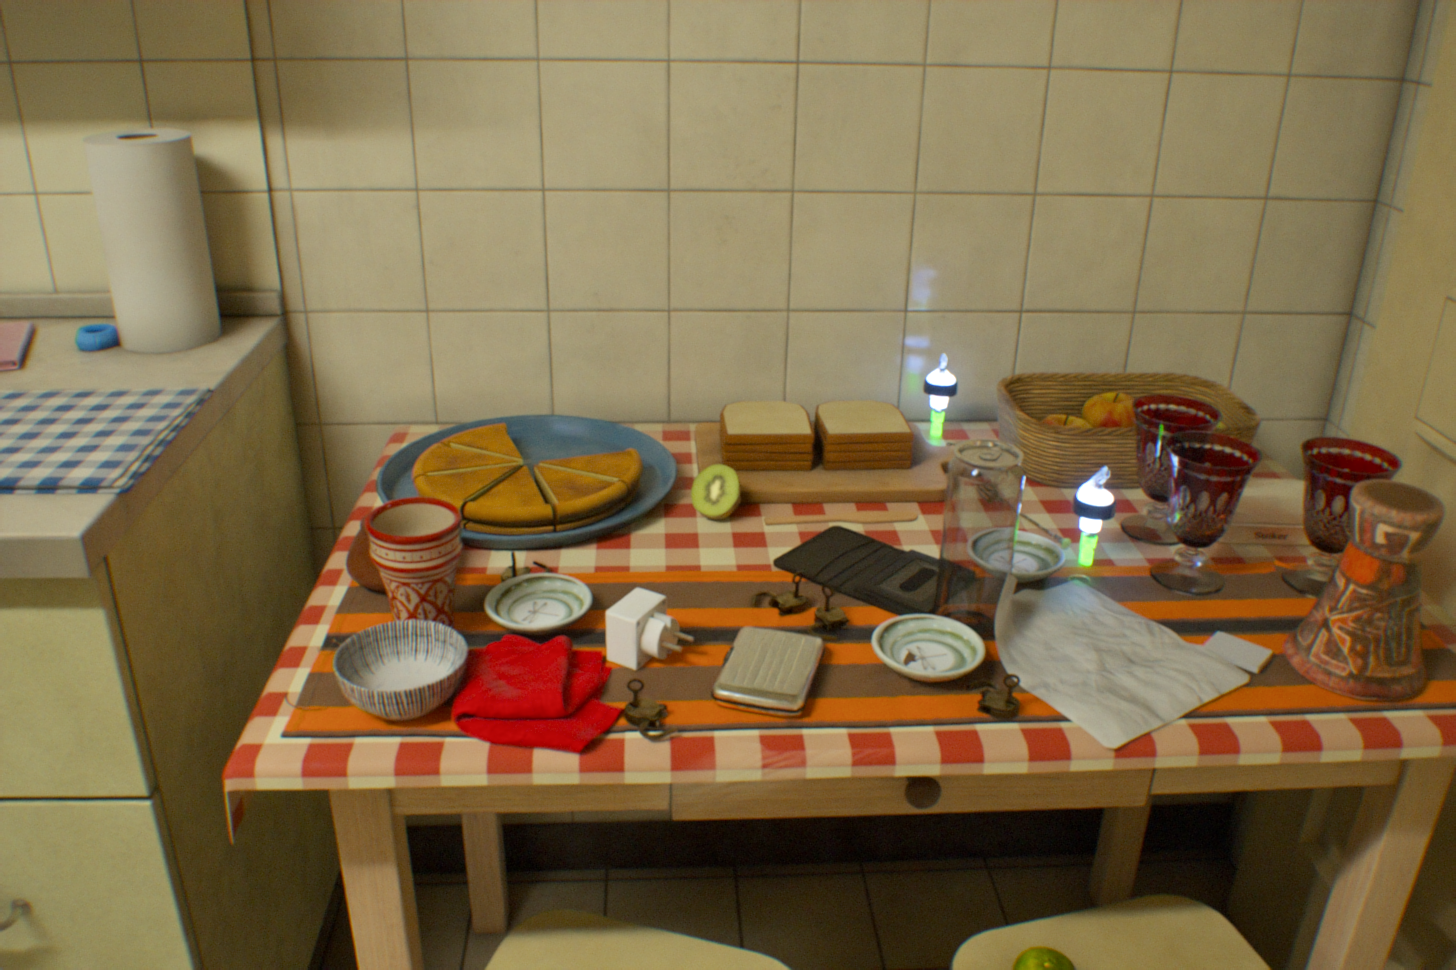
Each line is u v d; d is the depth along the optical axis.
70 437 1.099
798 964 1.711
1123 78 1.425
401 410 1.546
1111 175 1.474
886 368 1.563
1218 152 1.469
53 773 1.061
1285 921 1.629
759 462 1.363
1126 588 1.172
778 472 1.365
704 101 1.408
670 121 1.415
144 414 1.148
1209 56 1.420
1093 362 1.577
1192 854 1.928
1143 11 1.394
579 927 1.161
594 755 0.923
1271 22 1.407
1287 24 1.409
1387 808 1.076
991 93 1.424
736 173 1.445
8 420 1.135
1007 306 1.537
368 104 1.385
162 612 1.110
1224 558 1.234
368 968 1.070
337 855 1.713
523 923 1.164
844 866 1.894
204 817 1.206
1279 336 1.577
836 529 1.266
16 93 1.345
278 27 1.343
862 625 1.101
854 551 1.223
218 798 1.246
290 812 1.495
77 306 1.441
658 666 1.034
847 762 0.932
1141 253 1.518
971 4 1.380
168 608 1.124
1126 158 1.466
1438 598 1.311
